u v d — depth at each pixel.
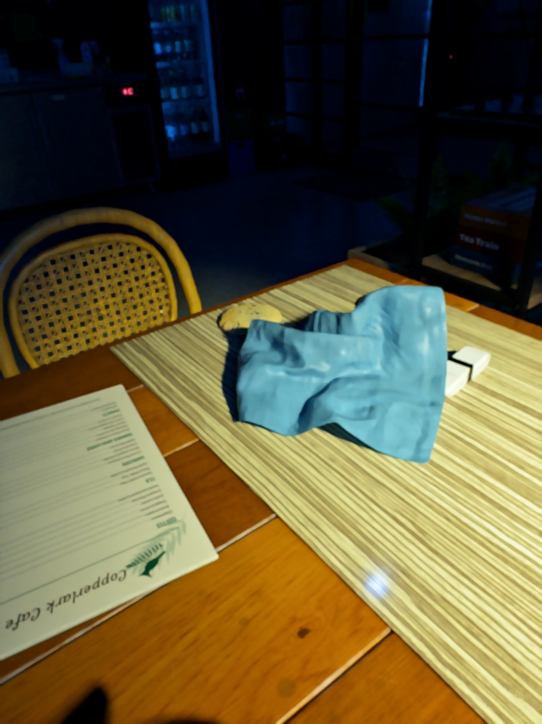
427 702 0.330
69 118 3.767
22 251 0.858
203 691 0.342
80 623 0.386
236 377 0.648
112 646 0.370
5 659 0.366
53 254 0.894
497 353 0.666
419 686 0.338
